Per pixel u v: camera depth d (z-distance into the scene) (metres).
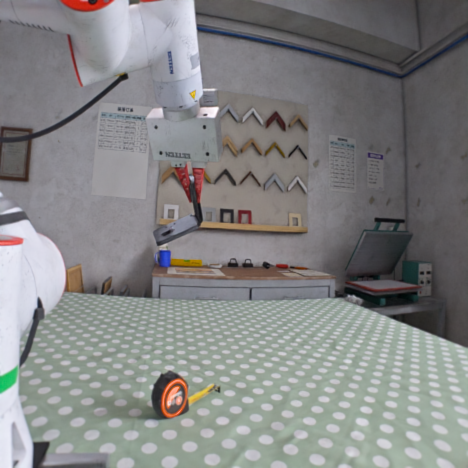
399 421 0.471
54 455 0.308
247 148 2.473
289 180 2.537
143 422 0.458
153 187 2.291
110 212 2.203
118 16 0.309
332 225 2.616
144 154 2.291
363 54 2.840
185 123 0.498
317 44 2.720
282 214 2.502
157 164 2.310
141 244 2.240
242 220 2.421
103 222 2.185
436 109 2.476
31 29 2.141
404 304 2.036
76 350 0.693
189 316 1.105
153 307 1.181
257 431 0.459
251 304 1.350
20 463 0.255
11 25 2.106
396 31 2.603
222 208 2.389
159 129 0.511
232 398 0.561
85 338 0.777
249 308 1.278
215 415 0.500
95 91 2.235
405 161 2.866
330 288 1.996
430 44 2.480
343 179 2.672
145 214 2.263
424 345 0.821
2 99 2.058
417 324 2.543
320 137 2.650
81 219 2.148
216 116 0.496
